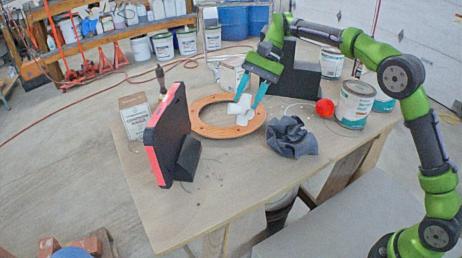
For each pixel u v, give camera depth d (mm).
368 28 2721
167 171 472
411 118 334
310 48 3543
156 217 474
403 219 608
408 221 600
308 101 797
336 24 3153
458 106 2037
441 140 311
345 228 609
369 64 357
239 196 509
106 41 2867
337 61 872
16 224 1258
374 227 601
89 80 2995
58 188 1505
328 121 705
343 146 616
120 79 2882
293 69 737
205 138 660
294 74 749
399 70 312
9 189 1498
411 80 302
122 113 601
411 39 2255
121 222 1302
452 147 1673
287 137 599
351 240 580
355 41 367
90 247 992
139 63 3290
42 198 1434
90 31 2700
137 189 532
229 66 784
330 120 709
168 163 476
